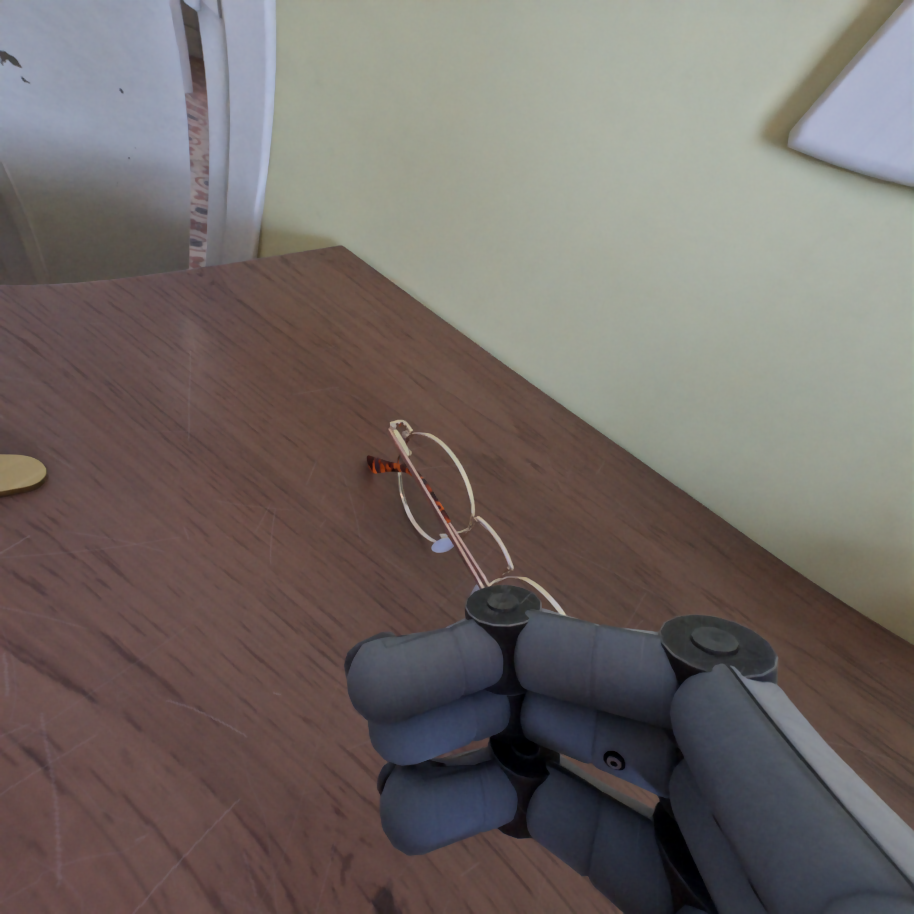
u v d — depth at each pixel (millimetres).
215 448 197
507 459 266
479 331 350
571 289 305
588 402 331
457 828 87
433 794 87
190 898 117
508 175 294
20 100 328
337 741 144
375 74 309
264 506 187
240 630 154
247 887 120
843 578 301
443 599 190
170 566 159
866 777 214
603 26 247
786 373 267
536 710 90
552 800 90
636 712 74
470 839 140
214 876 119
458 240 328
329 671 156
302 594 169
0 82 322
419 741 85
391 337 304
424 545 204
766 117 232
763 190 241
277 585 168
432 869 133
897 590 291
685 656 71
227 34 343
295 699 147
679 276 272
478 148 297
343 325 293
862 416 260
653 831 86
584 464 291
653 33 240
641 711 74
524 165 288
